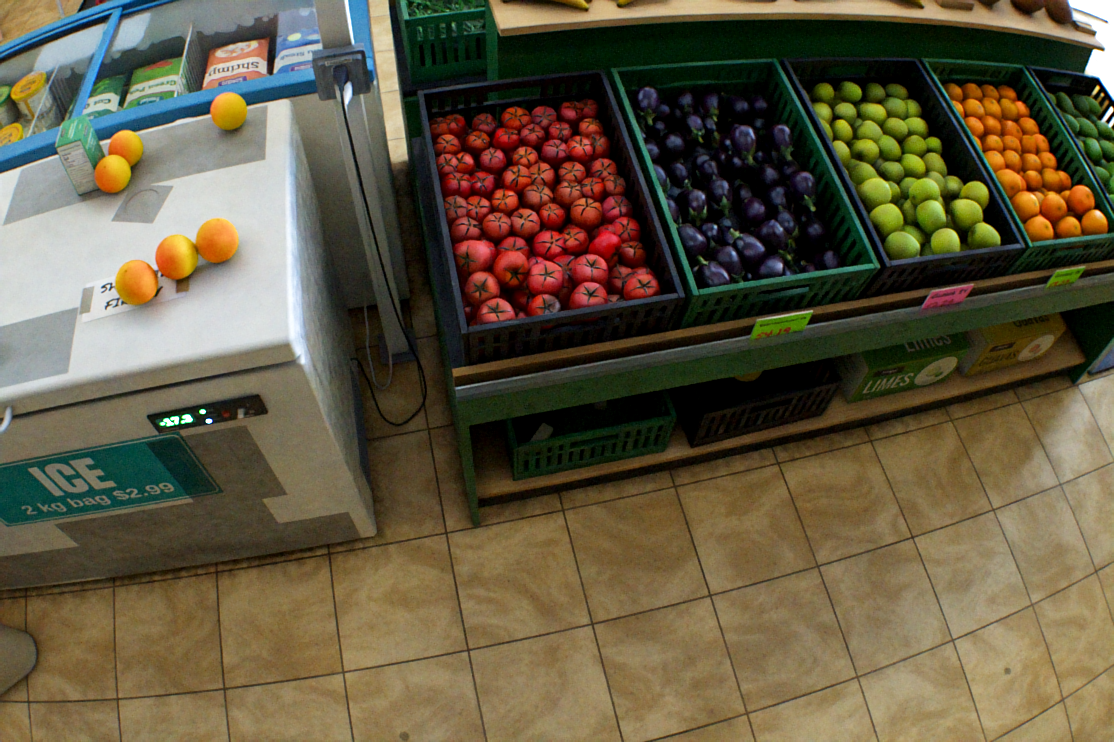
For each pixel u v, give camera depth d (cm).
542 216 144.5
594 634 178.2
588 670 173.4
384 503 195.3
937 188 147.1
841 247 147.5
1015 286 156.0
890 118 162.9
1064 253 150.0
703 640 177.6
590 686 171.3
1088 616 177.1
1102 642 172.2
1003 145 165.6
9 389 108.9
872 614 180.7
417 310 229.3
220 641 173.4
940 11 159.6
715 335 144.0
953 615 179.9
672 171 151.0
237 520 162.1
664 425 180.1
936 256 138.6
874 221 143.3
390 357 195.0
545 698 169.6
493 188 147.5
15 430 116.1
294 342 117.0
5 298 119.4
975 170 151.9
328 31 130.7
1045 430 211.0
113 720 159.6
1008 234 145.5
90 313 117.5
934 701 167.5
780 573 187.0
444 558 187.8
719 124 162.2
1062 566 186.1
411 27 164.1
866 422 209.0
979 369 204.5
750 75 161.2
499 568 186.8
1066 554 188.1
